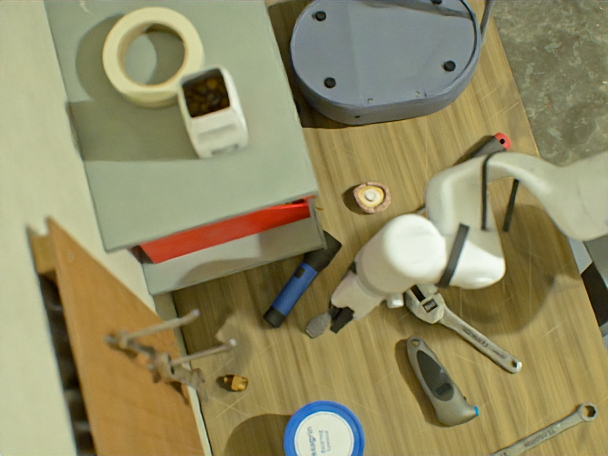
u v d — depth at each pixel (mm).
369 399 1732
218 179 1279
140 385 1108
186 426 1354
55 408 848
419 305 1745
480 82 1836
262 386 1745
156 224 1271
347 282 1454
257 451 1723
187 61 1286
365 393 1734
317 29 1769
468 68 1726
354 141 1825
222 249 1539
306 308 1768
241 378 1731
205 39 1318
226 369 1753
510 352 1736
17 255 864
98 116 1304
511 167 1277
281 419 1732
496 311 1752
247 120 1293
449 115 1826
